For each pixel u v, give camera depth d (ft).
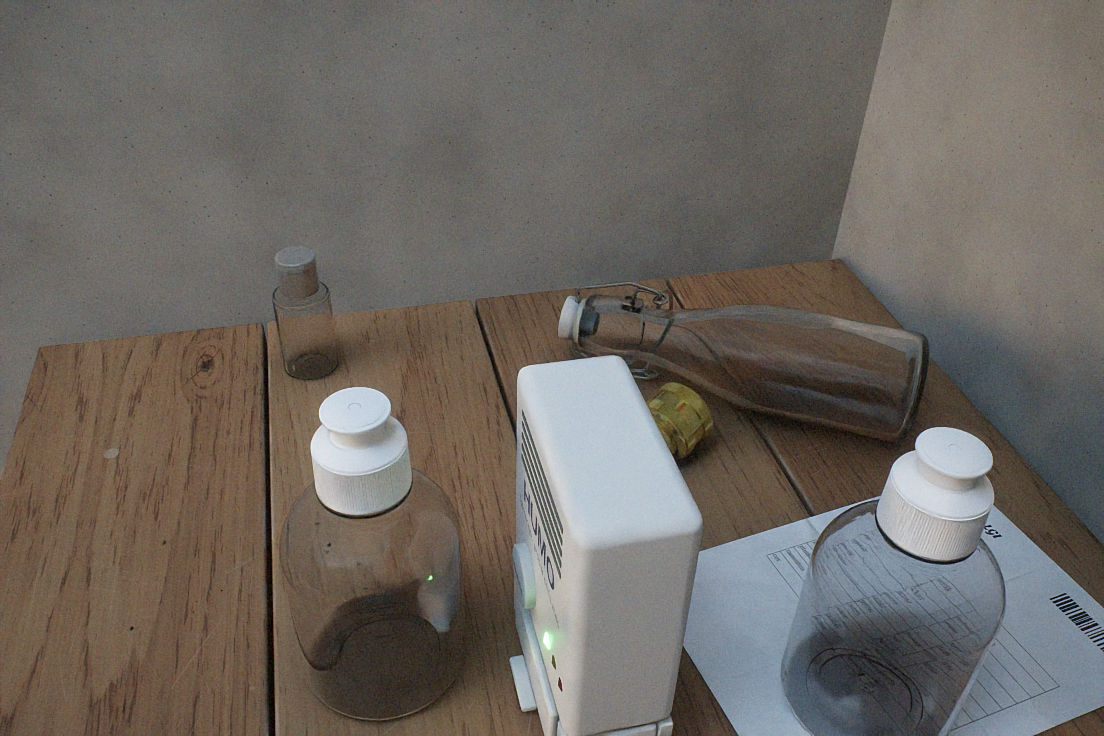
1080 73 1.439
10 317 1.837
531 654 1.201
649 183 1.987
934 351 1.876
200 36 1.617
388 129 1.789
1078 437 1.533
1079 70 1.440
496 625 1.332
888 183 1.958
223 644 1.297
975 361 1.758
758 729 1.212
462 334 1.873
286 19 1.633
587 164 1.928
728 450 1.626
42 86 1.607
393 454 1.042
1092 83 1.420
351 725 1.207
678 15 1.788
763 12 1.824
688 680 1.270
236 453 1.592
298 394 1.716
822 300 1.998
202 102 1.682
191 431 1.632
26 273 1.793
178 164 1.737
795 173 2.057
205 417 1.662
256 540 1.444
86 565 1.399
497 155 1.871
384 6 1.657
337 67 1.700
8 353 1.881
